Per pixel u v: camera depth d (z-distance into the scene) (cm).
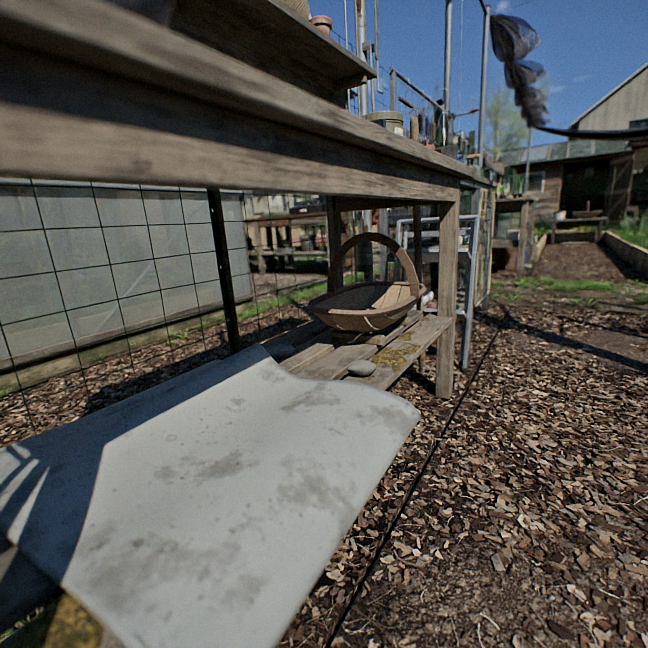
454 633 55.2
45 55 21.7
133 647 28.3
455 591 61.6
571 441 99.2
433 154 76.6
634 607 56.4
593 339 174.1
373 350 94.4
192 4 73.9
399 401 64.5
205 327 241.6
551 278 309.1
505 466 90.5
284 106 35.9
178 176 29.9
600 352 158.0
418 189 78.9
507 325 207.0
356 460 50.5
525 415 114.3
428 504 81.3
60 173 22.9
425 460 97.6
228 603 32.4
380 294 122.8
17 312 159.9
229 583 33.7
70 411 134.2
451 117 218.1
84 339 182.5
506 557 66.4
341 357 88.6
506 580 62.7
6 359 156.7
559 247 609.6
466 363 145.3
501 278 350.1
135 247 201.9
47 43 20.8
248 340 208.4
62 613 31.7
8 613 32.2
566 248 591.3
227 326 102.8
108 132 25.1
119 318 198.4
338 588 63.9
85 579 33.5
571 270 370.2
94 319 187.9
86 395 148.1
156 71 25.3
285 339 105.8
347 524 43.7
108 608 30.6
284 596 34.8
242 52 86.1
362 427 56.5
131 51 23.2
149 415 57.4
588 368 142.0
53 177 23.1
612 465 89.6
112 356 196.2
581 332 185.0
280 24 83.7
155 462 50.3
